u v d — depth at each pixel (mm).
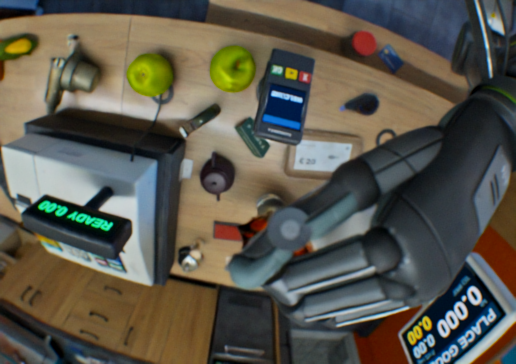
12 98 527
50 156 392
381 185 104
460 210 87
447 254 88
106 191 387
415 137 105
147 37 473
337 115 532
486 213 93
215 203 642
